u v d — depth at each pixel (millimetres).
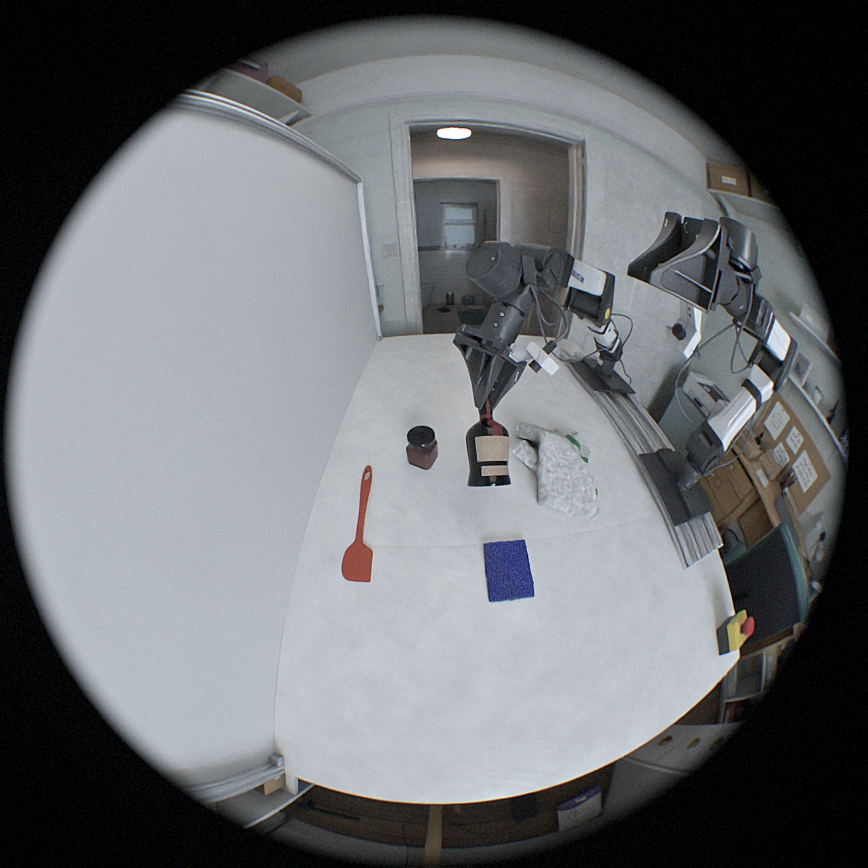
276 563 299
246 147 94
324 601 312
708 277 80
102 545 52
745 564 251
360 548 374
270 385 316
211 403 201
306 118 352
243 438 259
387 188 779
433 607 307
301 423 414
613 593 275
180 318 138
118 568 62
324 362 505
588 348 1246
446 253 3740
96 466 60
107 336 58
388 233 969
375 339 970
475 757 129
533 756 112
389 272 1131
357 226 618
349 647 262
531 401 636
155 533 114
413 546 380
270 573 280
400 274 1139
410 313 1289
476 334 325
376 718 183
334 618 293
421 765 123
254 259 226
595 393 627
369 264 775
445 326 3398
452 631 279
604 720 122
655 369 1185
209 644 129
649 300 898
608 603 265
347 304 622
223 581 187
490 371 307
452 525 403
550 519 392
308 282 392
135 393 100
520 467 481
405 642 270
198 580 151
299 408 406
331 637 271
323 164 298
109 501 69
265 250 242
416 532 398
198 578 152
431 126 525
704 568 232
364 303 788
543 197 1403
